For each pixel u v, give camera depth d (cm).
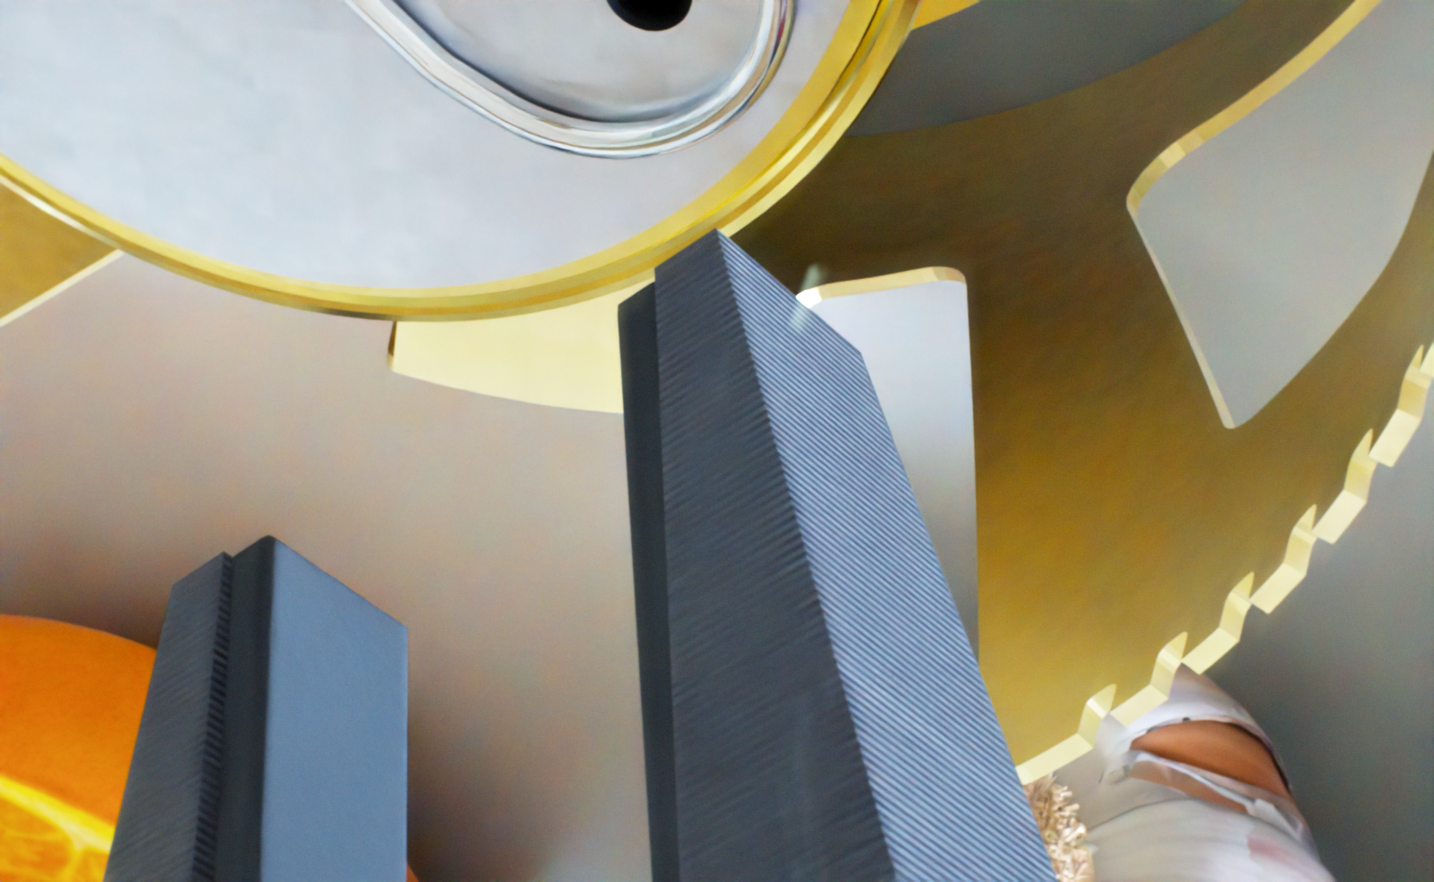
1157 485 14.4
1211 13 18.9
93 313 22.9
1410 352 12.0
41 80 14.2
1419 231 13.0
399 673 10.7
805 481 8.8
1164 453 14.7
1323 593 21.3
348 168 14.0
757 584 8.5
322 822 9.9
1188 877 19.4
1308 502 12.5
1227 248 19.9
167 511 24.0
